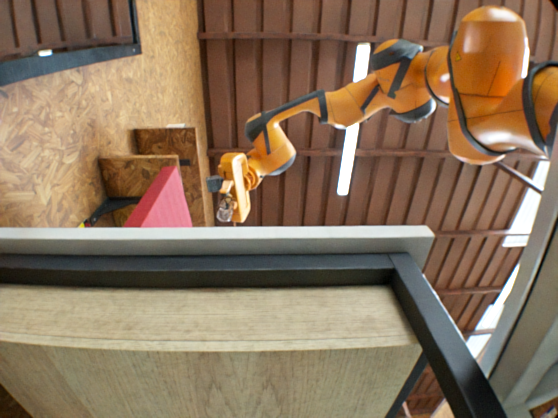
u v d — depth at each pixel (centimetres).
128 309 33.9
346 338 31.0
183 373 31.7
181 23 154.4
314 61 217.6
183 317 33.1
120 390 33.7
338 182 266.9
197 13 198.1
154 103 116.2
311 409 36.9
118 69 83.5
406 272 35.2
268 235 37.2
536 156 250.8
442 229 297.5
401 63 67.5
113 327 31.6
